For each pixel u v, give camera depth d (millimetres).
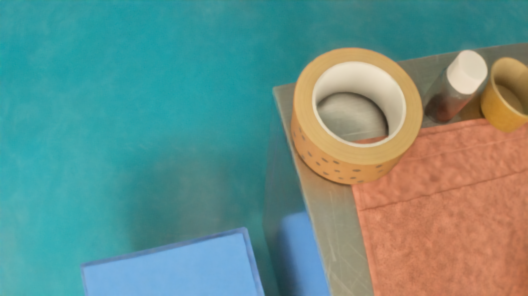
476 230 355
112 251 1281
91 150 1392
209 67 1494
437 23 1574
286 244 624
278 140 451
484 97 387
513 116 353
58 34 1556
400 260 348
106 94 1462
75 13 1590
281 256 764
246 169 1371
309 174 377
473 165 376
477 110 400
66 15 1588
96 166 1373
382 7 1592
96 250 1281
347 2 1597
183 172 1367
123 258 959
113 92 1464
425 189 368
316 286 420
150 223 1312
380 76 359
